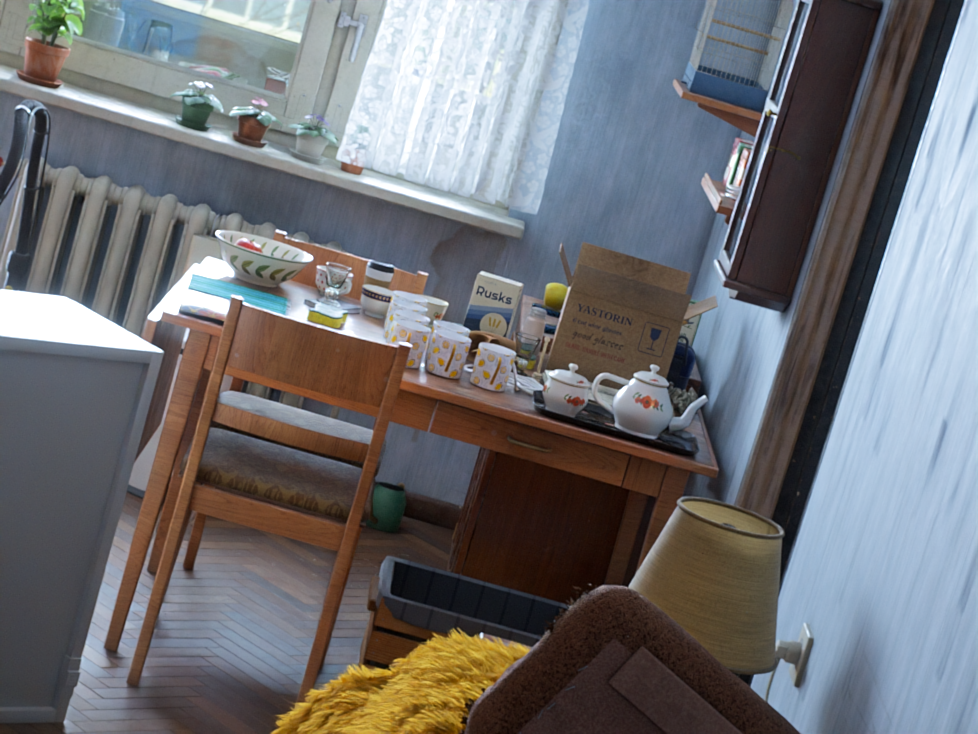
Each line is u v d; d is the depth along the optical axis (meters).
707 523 4.039
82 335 5.142
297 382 5.546
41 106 6.903
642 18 7.467
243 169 7.559
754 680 4.677
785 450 5.496
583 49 7.485
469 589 6.320
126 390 5.198
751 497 5.517
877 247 5.414
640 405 5.752
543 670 2.697
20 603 5.197
